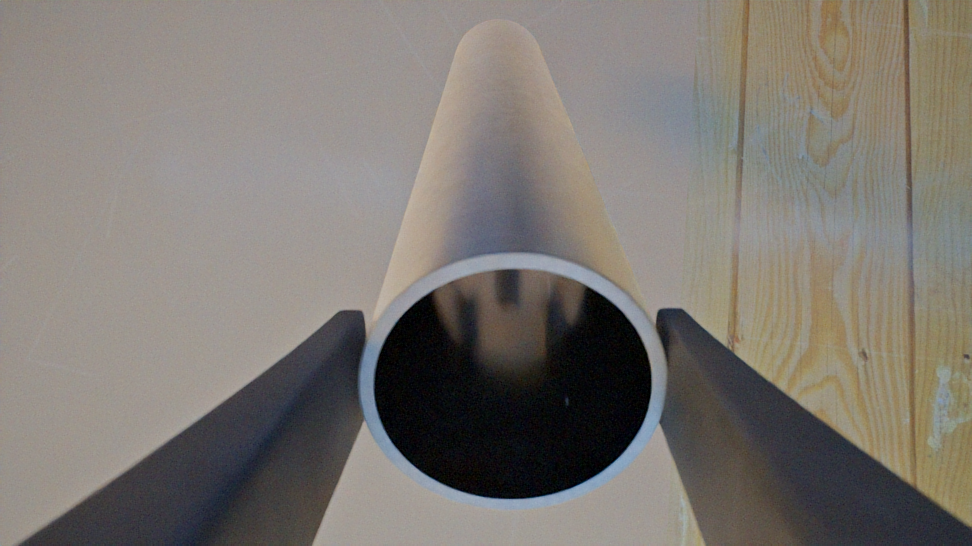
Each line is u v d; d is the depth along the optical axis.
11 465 0.450
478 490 0.100
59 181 0.496
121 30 0.522
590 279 0.083
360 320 0.096
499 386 0.123
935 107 0.448
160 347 0.459
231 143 0.490
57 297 0.475
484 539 0.411
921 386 0.408
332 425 0.081
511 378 0.126
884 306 0.421
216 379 0.450
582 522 0.408
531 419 0.114
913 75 0.454
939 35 0.459
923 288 0.421
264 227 0.472
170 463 0.057
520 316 0.146
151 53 0.514
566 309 0.139
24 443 0.452
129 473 0.056
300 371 0.076
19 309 0.475
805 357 0.419
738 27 0.474
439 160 0.130
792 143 0.451
